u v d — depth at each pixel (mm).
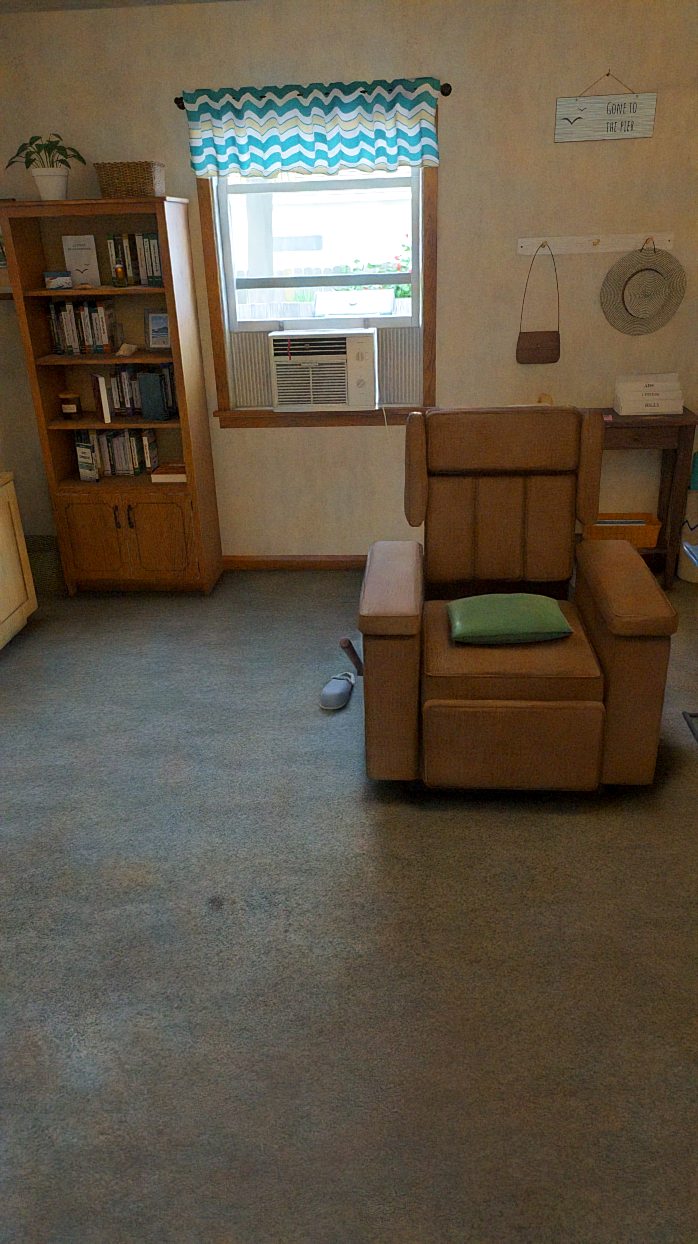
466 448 2817
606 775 2583
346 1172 1642
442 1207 1579
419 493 2844
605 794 2686
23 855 2517
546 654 2534
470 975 2057
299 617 4003
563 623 2552
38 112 3820
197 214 3930
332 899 2305
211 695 3351
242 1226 1562
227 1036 1926
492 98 3659
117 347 4032
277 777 2830
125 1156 1687
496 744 2482
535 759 2489
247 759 2933
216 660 3627
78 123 3824
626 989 2006
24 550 3890
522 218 3830
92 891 2368
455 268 3933
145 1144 1707
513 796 2692
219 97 3665
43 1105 1792
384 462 4318
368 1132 1712
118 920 2264
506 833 2530
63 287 3859
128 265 3874
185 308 3874
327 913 2259
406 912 2252
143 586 4365
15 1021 1985
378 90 3607
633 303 3814
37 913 2299
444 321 4028
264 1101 1780
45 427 3993
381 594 2527
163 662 3627
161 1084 1824
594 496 2797
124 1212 1592
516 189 3787
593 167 3730
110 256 3864
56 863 2479
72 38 3698
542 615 2563
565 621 2561
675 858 2409
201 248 3987
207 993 2036
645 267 3818
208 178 3800
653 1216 1556
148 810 2692
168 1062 1872
